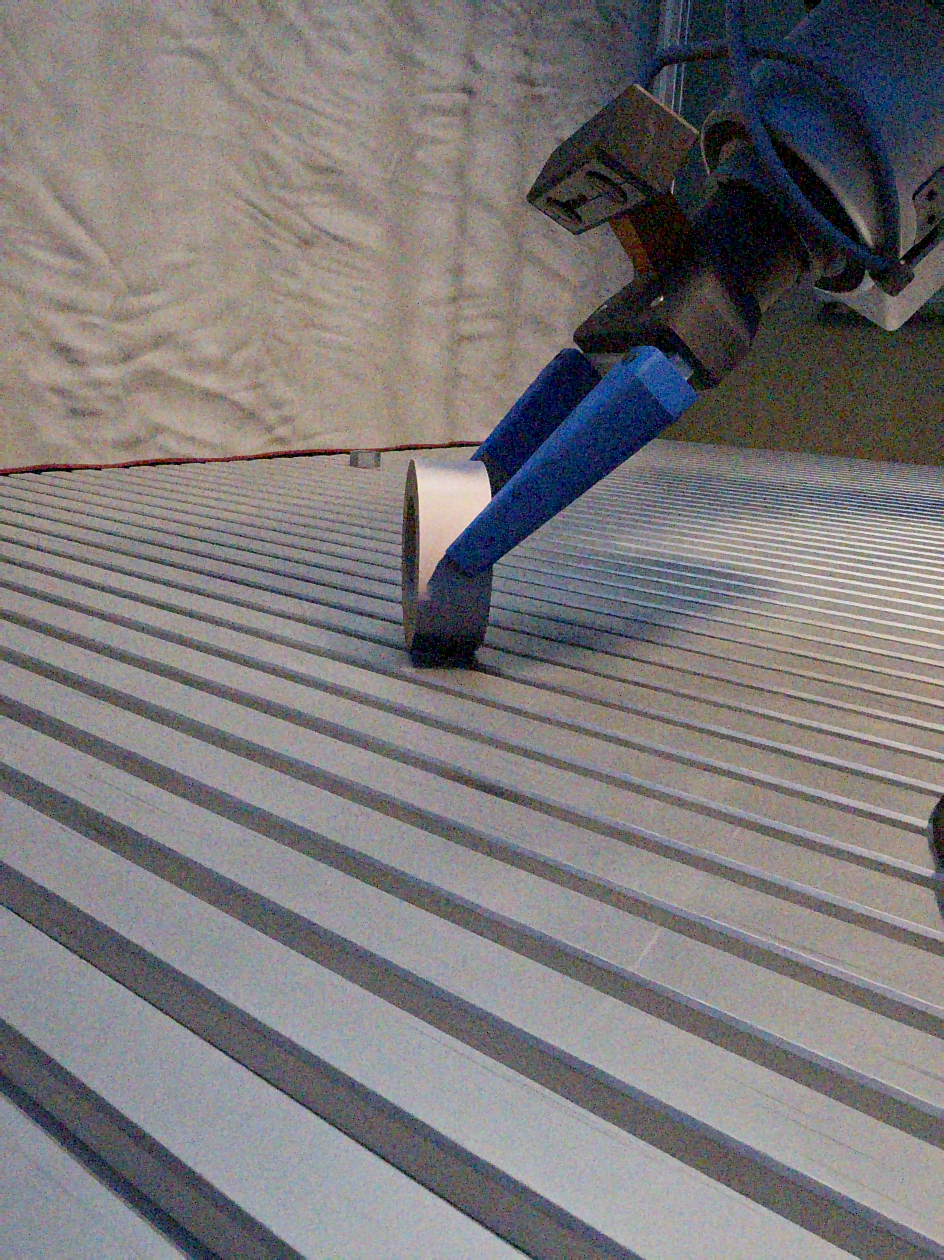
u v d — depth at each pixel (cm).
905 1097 18.8
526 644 47.0
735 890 25.8
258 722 35.6
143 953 22.0
